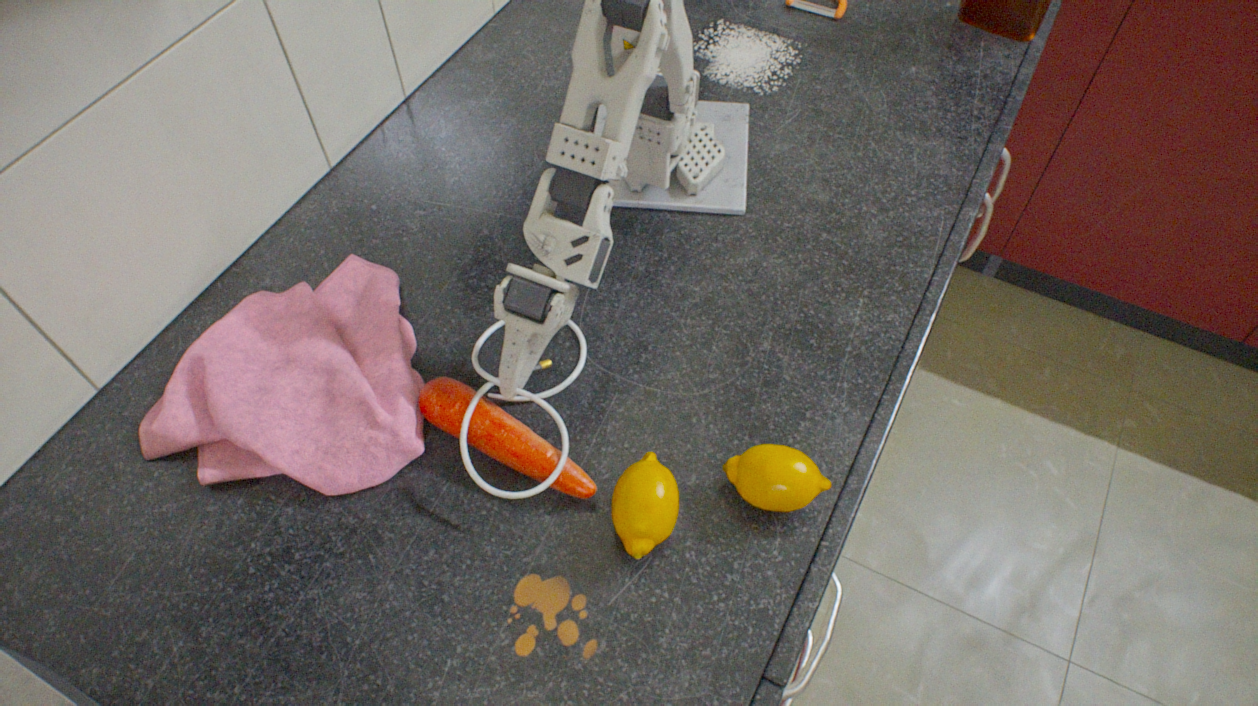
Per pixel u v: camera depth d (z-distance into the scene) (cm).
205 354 66.7
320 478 61.6
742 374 69.1
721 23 97.1
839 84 90.6
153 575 59.5
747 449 65.1
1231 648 137.9
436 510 62.3
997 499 153.8
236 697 54.7
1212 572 145.4
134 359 70.4
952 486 155.4
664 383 68.6
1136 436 161.1
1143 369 170.0
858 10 98.5
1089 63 137.7
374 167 83.6
